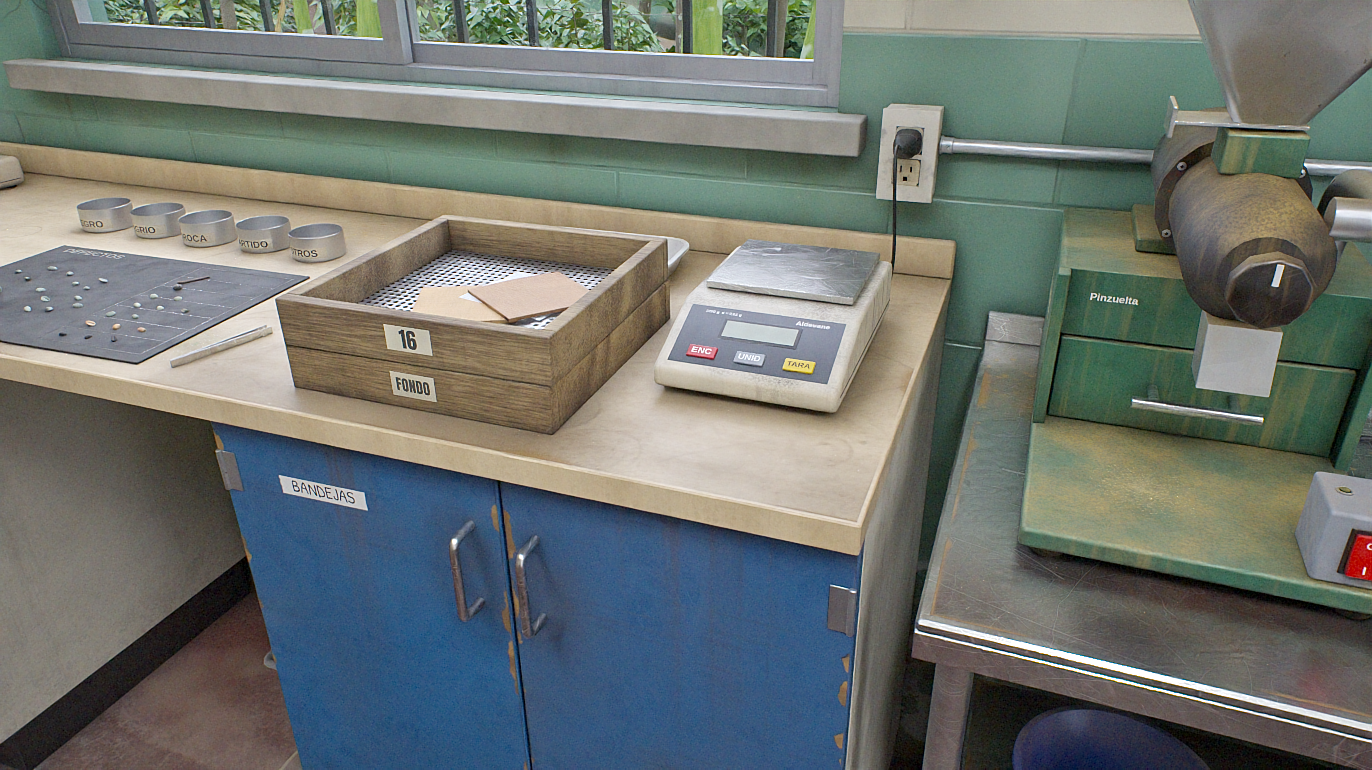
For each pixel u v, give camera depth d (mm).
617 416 921
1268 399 920
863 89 1210
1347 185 816
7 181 1663
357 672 1113
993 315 1247
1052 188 1181
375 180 1541
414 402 932
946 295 1207
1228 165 812
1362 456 997
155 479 1812
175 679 1861
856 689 910
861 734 1022
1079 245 996
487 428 903
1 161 1651
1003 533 880
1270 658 736
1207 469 911
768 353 936
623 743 1000
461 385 901
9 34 1684
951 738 841
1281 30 733
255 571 1099
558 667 985
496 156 1442
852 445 868
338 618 1082
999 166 1192
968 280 1267
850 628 823
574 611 942
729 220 1322
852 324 946
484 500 920
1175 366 937
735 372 926
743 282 1016
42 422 1589
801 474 825
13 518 1570
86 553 1702
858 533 759
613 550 888
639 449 865
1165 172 946
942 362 1329
